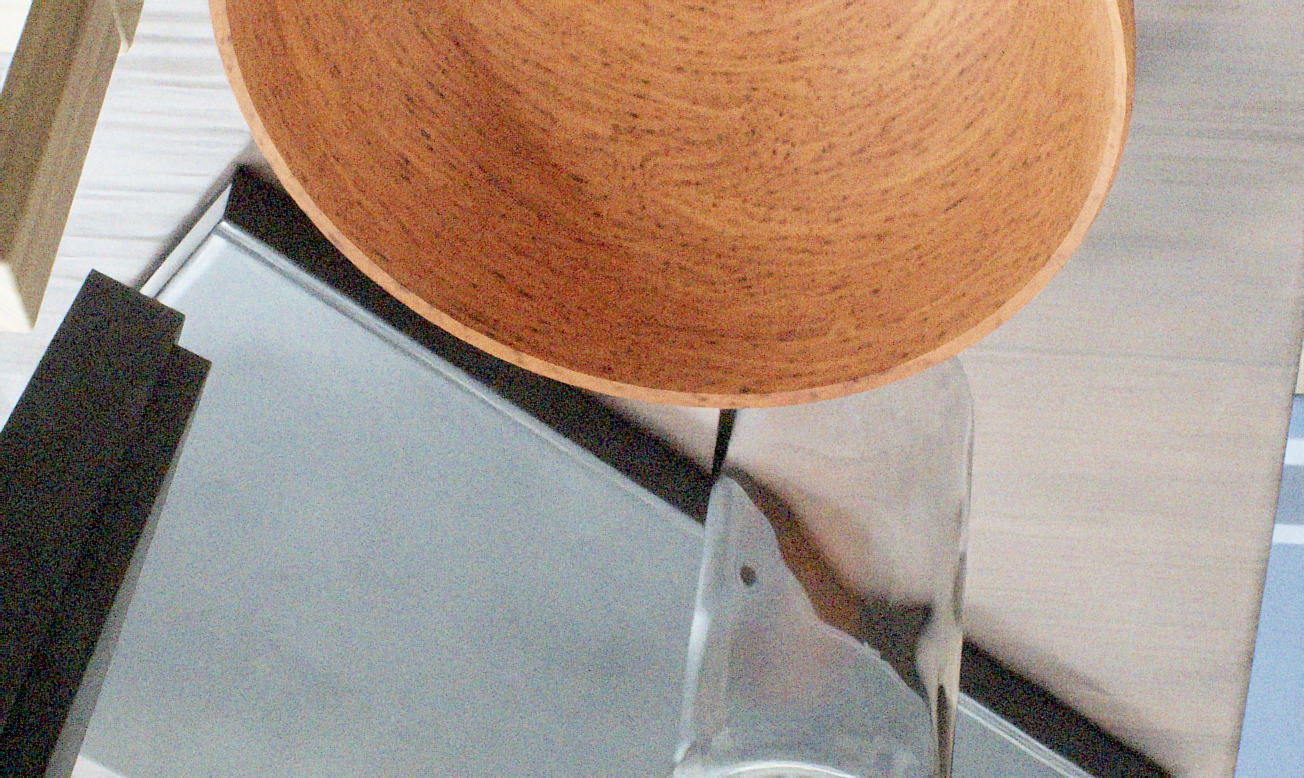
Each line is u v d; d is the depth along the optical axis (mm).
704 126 374
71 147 375
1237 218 404
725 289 371
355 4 352
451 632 504
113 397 114
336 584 497
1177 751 516
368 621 505
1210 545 465
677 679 504
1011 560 478
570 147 373
